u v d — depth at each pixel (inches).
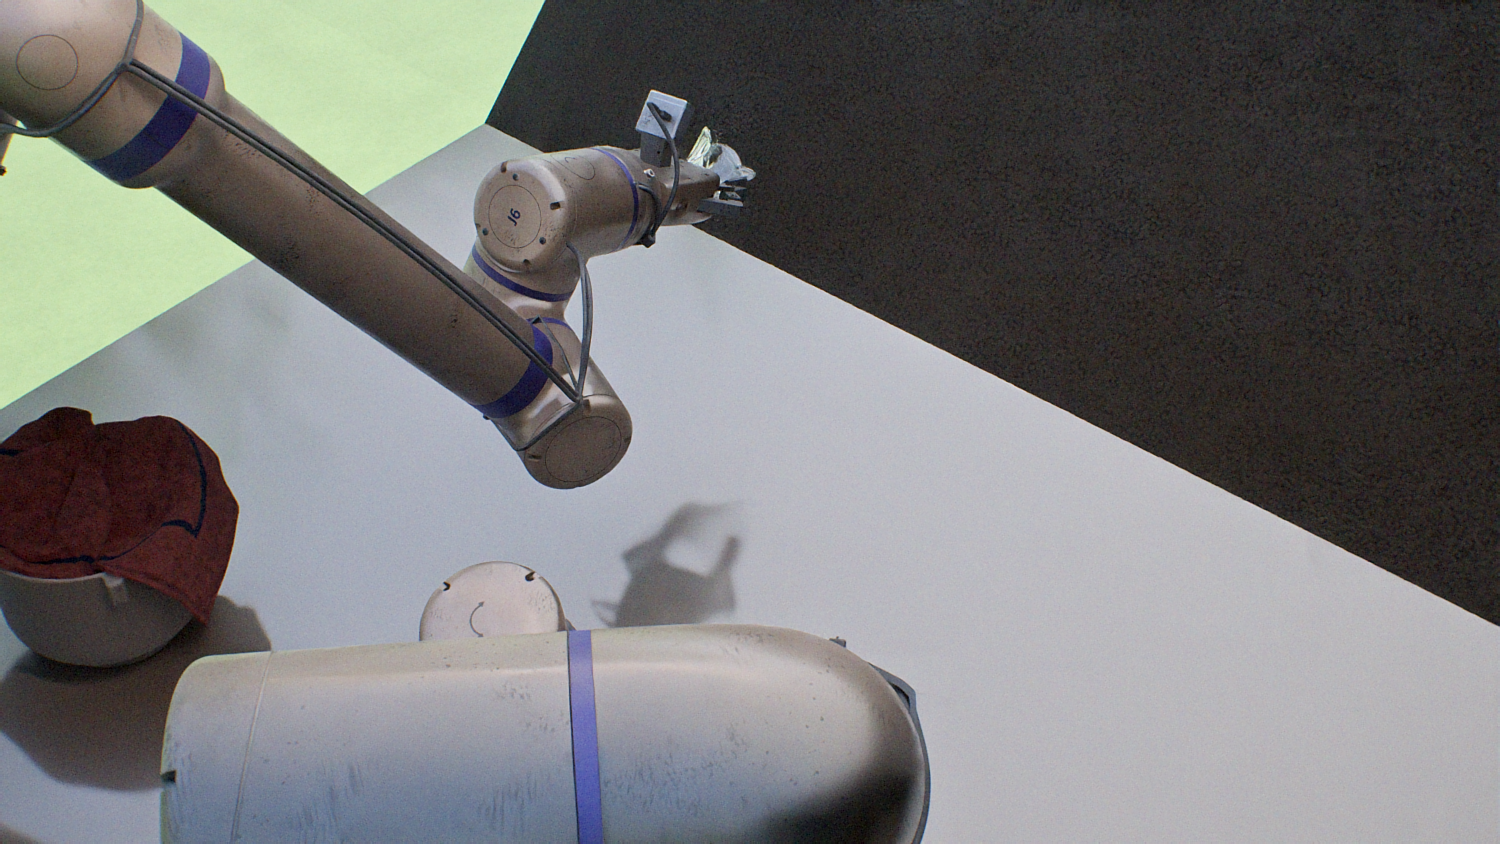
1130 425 102.45
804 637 26.55
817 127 115.01
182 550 64.80
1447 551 93.42
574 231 62.69
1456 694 67.23
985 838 62.45
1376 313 97.06
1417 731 65.93
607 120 122.66
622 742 24.49
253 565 71.95
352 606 70.36
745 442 77.54
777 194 115.58
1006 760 64.97
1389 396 96.06
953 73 111.16
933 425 78.41
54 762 64.57
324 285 54.15
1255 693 67.29
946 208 109.93
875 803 25.03
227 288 85.34
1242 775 64.46
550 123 124.86
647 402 79.43
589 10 124.86
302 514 74.12
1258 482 98.58
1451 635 69.44
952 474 76.12
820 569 71.99
